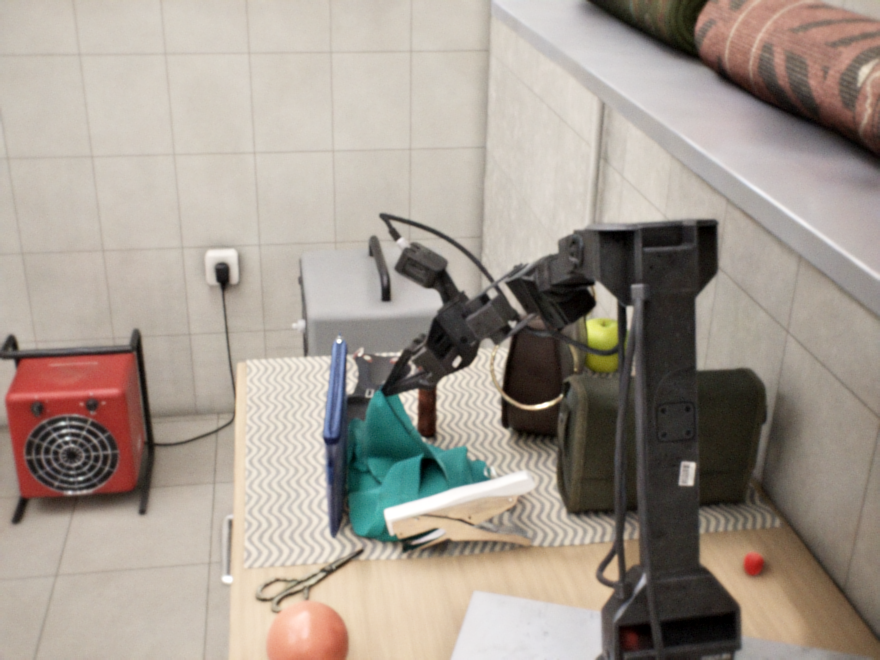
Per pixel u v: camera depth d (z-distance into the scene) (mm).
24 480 2529
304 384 1504
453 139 2820
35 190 2711
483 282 2961
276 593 1089
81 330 2883
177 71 2643
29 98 2617
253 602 1081
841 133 791
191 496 2669
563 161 2100
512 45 2481
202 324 2929
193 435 2936
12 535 2512
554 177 2171
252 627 1047
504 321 1121
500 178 2679
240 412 1431
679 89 956
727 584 1120
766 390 1273
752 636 1048
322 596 1091
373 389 1453
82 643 2185
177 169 2743
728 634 813
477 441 1371
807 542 1192
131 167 2723
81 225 2765
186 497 2665
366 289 2286
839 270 593
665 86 966
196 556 2451
